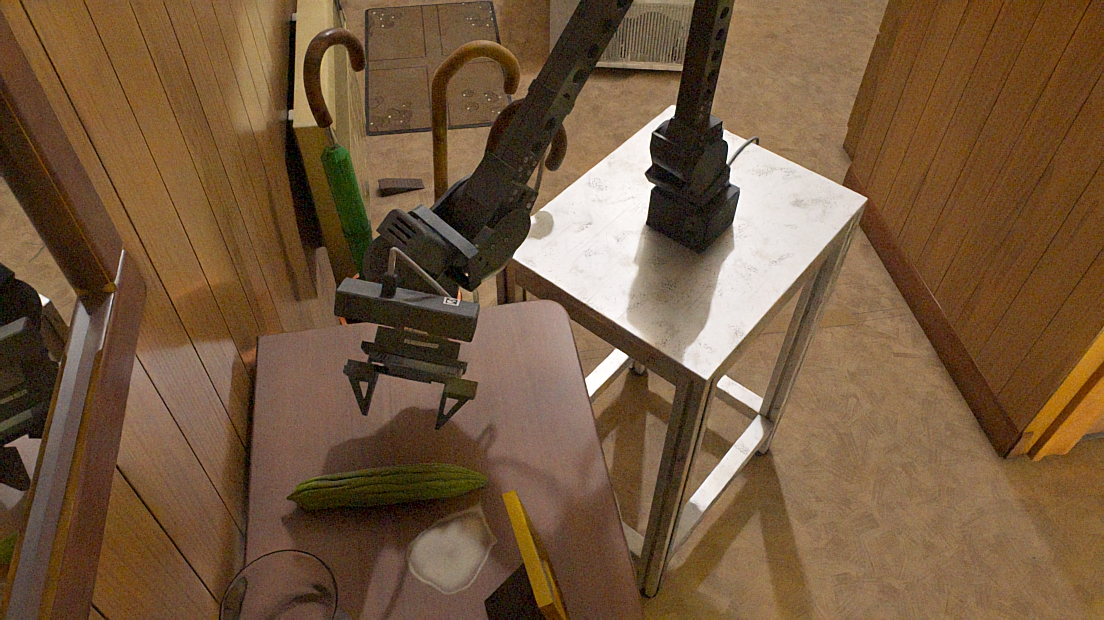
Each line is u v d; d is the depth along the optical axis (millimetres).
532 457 883
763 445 1765
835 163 2444
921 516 1717
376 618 772
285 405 923
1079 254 1515
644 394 1907
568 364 963
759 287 1158
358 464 876
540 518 838
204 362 803
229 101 1055
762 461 1797
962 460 1804
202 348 803
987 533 1694
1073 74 1475
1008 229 1694
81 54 602
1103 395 1649
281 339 983
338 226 1578
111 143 637
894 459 1804
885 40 2196
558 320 1006
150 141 729
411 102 2606
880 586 1621
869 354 1988
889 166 2099
